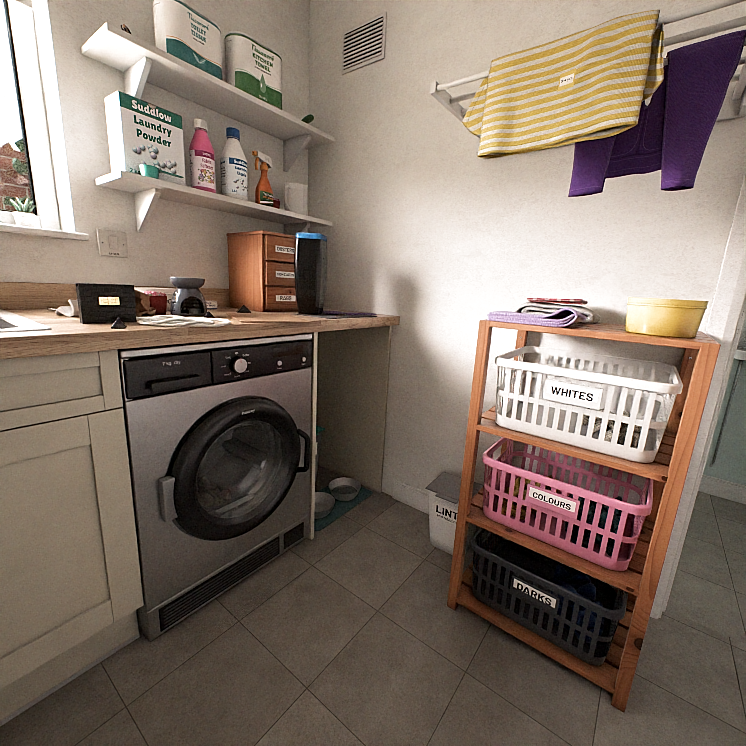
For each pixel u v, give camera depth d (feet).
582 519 3.133
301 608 3.900
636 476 3.966
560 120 2.658
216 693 3.059
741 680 3.401
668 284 3.575
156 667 3.236
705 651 3.666
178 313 3.772
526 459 4.657
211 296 5.161
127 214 4.263
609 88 2.447
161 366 3.038
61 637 2.798
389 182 5.270
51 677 2.979
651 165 2.881
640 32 2.330
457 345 5.000
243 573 4.134
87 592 2.910
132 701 2.969
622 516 2.939
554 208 4.067
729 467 6.525
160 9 3.824
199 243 4.968
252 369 3.746
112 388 2.778
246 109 4.713
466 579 4.200
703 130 2.585
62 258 3.874
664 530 2.722
